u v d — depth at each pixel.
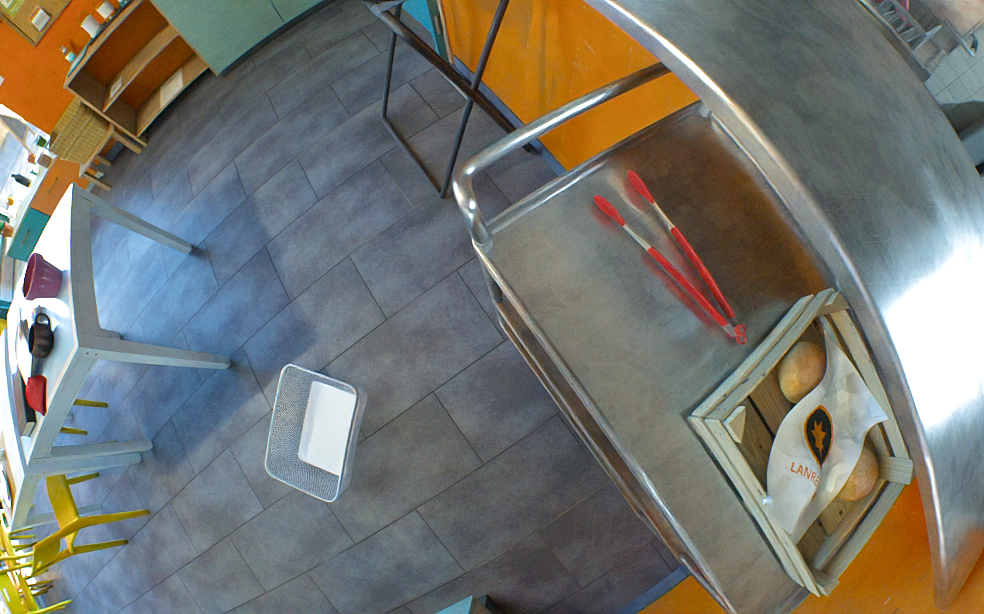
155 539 1.159
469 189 0.410
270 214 1.366
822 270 0.484
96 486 1.183
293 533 1.191
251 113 1.452
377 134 1.406
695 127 0.517
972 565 0.232
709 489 0.444
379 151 1.394
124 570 1.112
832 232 0.313
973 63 0.905
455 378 1.272
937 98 1.520
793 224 0.495
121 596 1.077
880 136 0.333
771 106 0.332
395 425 1.251
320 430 1.247
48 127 0.822
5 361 0.538
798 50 0.350
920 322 0.296
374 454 1.237
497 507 1.212
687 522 0.439
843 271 0.322
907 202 0.319
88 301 0.626
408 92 1.435
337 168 1.387
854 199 0.317
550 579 1.172
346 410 1.257
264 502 1.207
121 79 1.044
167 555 1.149
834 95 0.340
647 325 0.475
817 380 0.397
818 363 0.401
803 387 0.404
